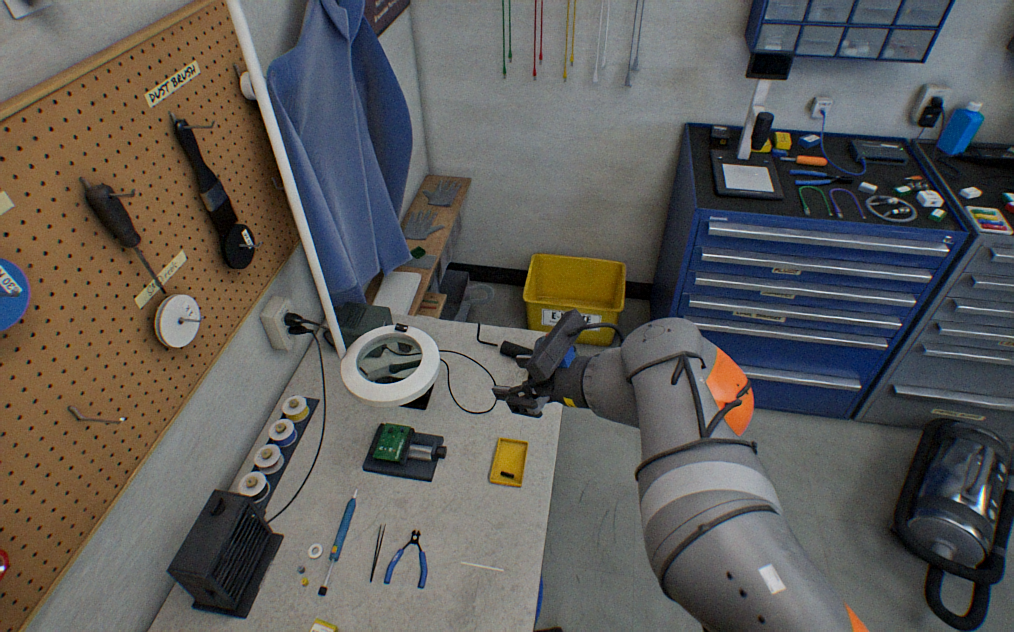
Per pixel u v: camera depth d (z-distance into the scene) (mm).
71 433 829
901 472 2082
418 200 2317
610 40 2001
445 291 2734
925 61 1724
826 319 1888
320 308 1614
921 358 1971
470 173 2468
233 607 1046
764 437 2196
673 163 2269
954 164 1923
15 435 748
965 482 1776
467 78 2186
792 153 1990
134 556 1006
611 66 2060
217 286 1121
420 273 1990
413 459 1289
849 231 1696
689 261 1885
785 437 2195
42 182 750
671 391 625
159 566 1071
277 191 1296
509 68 2131
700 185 1850
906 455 2132
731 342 2079
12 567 765
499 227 2634
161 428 1009
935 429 2018
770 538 491
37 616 834
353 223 1593
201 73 1013
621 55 2028
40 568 806
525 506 1223
